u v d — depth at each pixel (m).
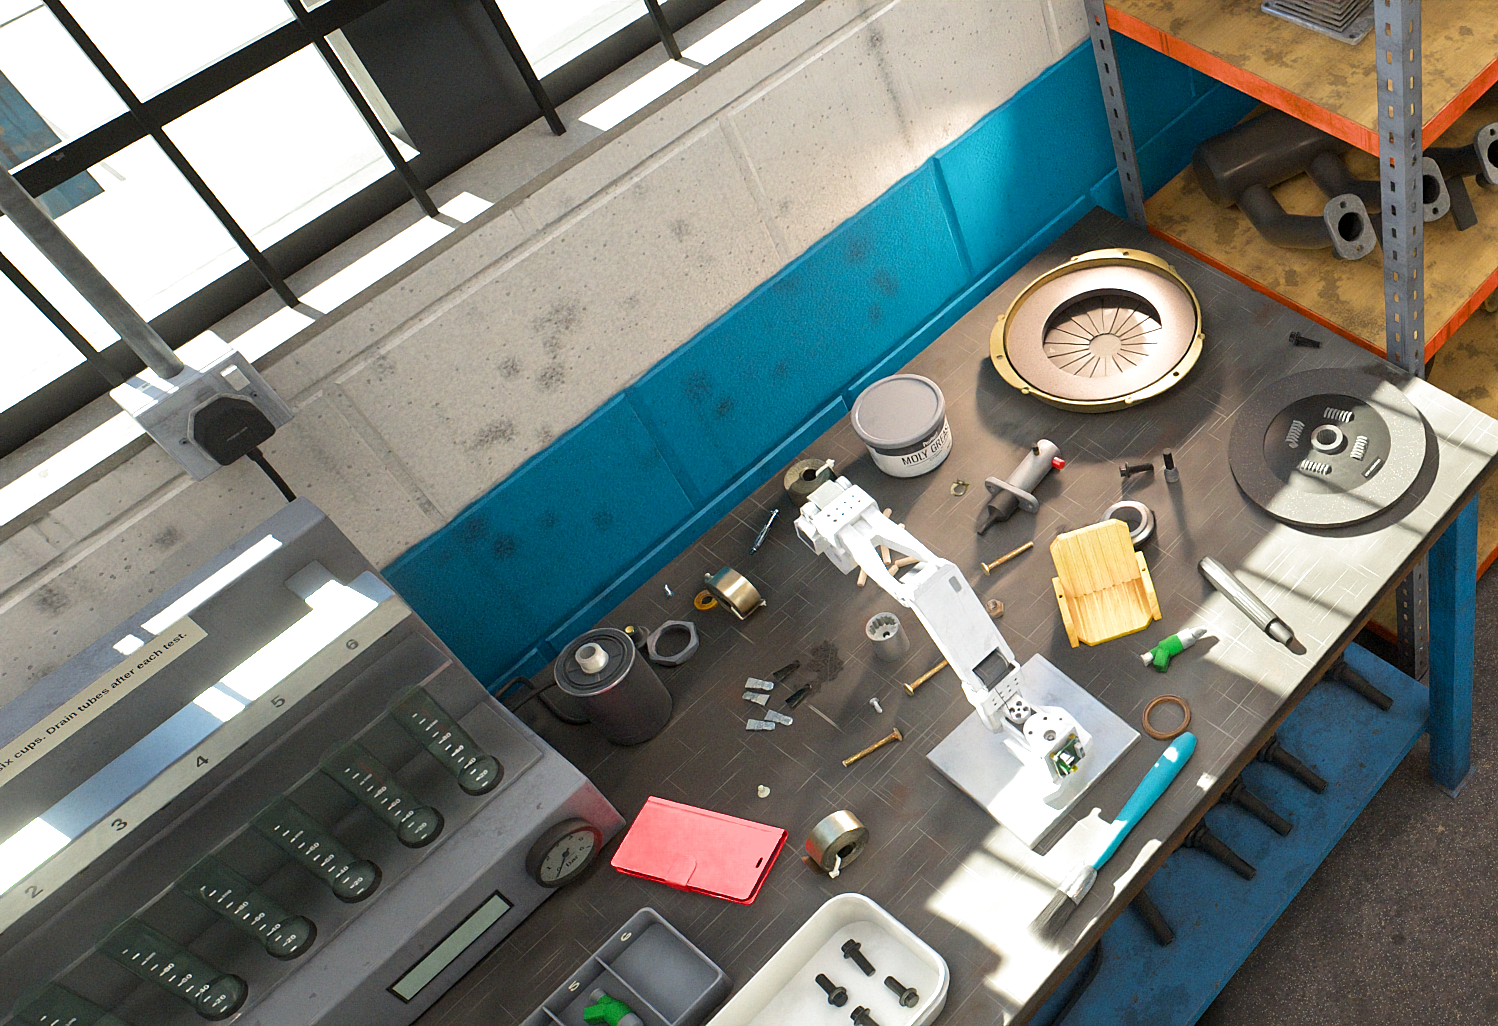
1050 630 1.819
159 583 1.421
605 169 1.608
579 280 1.641
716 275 1.787
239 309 1.440
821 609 1.839
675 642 1.813
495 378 1.611
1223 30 1.986
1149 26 1.995
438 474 1.606
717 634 1.819
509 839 1.546
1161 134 2.361
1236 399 2.030
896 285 2.037
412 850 1.534
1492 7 2.011
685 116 1.658
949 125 1.986
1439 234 2.297
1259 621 1.802
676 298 1.755
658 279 1.723
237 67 1.322
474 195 1.531
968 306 2.173
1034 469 1.927
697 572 1.872
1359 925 2.524
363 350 1.485
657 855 1.637
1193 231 2.305
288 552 1.385
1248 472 1.936
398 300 1.487
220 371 1.334
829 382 2.014
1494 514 2.872
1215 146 2.270
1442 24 1.990
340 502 1.532
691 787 1.701
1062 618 1.829
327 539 1.410
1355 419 1.981
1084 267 2.137
